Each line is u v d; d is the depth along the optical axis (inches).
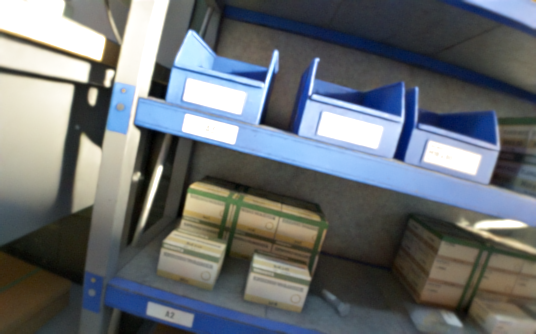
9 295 26.95
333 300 23.91
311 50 32.60
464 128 22.50
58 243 37.71
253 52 32.95
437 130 18.05
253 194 30.87
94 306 19.88
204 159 34.78
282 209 27.98
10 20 11.54
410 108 19.63
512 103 32.04
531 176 20.97
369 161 17.83
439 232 27.53
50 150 20.36
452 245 26.80
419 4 20.55
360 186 34.22
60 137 21.11
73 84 21.03
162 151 27.14
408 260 31.66
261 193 32.03
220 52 33.14
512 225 33.83
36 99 17.84
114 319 24.59
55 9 22.55
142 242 26.80
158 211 36.34
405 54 31.14
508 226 33.87
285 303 22.07
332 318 22.41
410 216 33.63
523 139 22.81
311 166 18.00
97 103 24.70
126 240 34.03
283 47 32.72
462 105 32.43
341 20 27.86
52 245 37.81
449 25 22.26
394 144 18.23
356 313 23.82
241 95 18.60
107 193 18.79
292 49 32.69
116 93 17.89
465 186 17.70
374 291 28.34
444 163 18.46
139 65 17.66
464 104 32.41
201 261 21.96
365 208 34.52
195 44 21.38
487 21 19.59
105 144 18.39
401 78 32.46
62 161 21.99
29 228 19.82
